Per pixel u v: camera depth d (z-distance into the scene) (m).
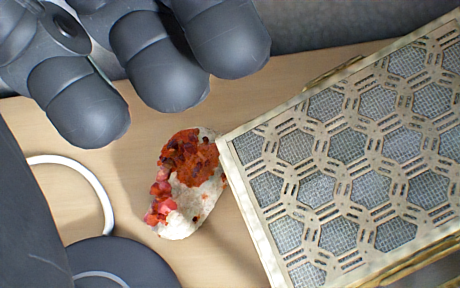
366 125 0.281
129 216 0.376
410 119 0.275
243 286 0.338
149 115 0.399
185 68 0.147
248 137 0.302
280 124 0.295
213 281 0.344
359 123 0.282
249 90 0.382
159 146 0.388
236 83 0.386
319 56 0.375
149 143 0.391
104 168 0.395
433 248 0.254
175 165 0.355
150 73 0.146
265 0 0.367
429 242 0.253
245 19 0.135
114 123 0.151
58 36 0.149
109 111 0.150
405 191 0.264
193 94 0.149
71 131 0.150
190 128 0.364
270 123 0.297
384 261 0.256
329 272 0.262
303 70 0.375
